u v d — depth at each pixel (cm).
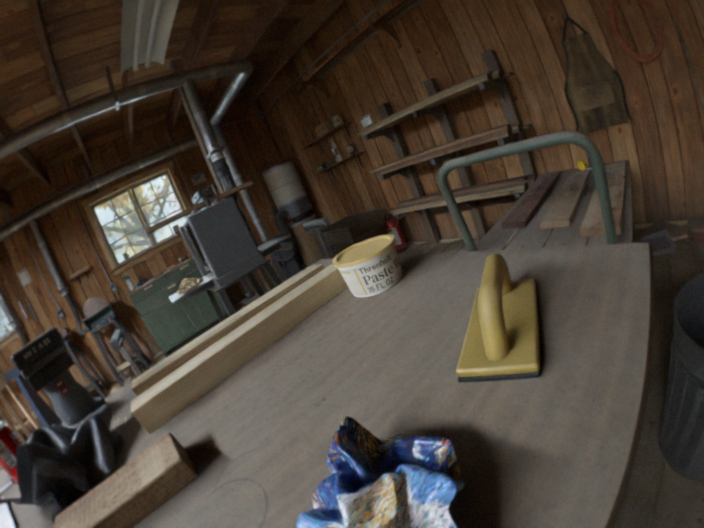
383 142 322.7
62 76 147.2
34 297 242.9
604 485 11.6
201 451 28.2
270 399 34.2
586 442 14.8
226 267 173.9
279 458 24.5
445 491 13.5
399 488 15.4
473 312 32.5
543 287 33.2
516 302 30.5
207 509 20.0
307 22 264.2
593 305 26.1
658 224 161.8
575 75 161.5
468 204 263.4
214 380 41.7
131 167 314.1
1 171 179.1
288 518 17.9
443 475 14.3
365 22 256.7
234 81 252.0
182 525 18.4
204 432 31.5
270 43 295.7
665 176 150.7
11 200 222.1
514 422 19.3
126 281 304.6
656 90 128.9
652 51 117.7
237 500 20.6
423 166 302.6
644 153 154.8
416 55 243.5
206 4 166.1
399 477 16.1
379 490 15.3
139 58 143.5
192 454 28.0
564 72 171.3
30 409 218.9
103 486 20.8
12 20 69.9
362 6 248.6
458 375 25.4
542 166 218.3
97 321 267.9
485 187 226.3
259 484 22.0
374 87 293.1
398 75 267.3
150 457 24.6
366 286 51.0
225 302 173.4
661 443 57.1
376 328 41.2
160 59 155.0
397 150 296.8
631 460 12.0
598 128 169.3
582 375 19.8
